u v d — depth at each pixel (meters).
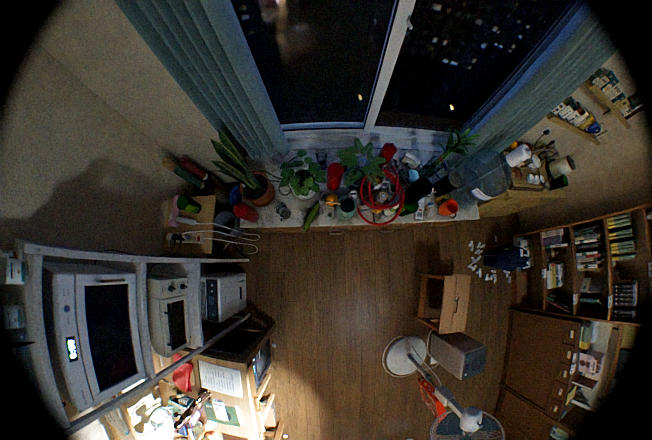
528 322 1.083
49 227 0.296
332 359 1.371
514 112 0.571
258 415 0.736
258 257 1.578
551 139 0.791
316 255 1.579
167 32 0.303
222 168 0.736
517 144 0.845
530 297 1.319
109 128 0.559
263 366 1.265
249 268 1.556
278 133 0.923
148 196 0.880
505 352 1.266
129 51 0.350
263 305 1.484
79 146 0.414
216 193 1.381
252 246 1.599
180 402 0.587
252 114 0.756
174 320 0.742
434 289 1.489
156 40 0.308
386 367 1.338
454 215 1.082
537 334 0.942
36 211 0.242
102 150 0.541
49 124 0.253
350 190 1.124
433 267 1.535
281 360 1.369
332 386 1.306
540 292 1.203
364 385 1.301
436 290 1.486
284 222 1.085
